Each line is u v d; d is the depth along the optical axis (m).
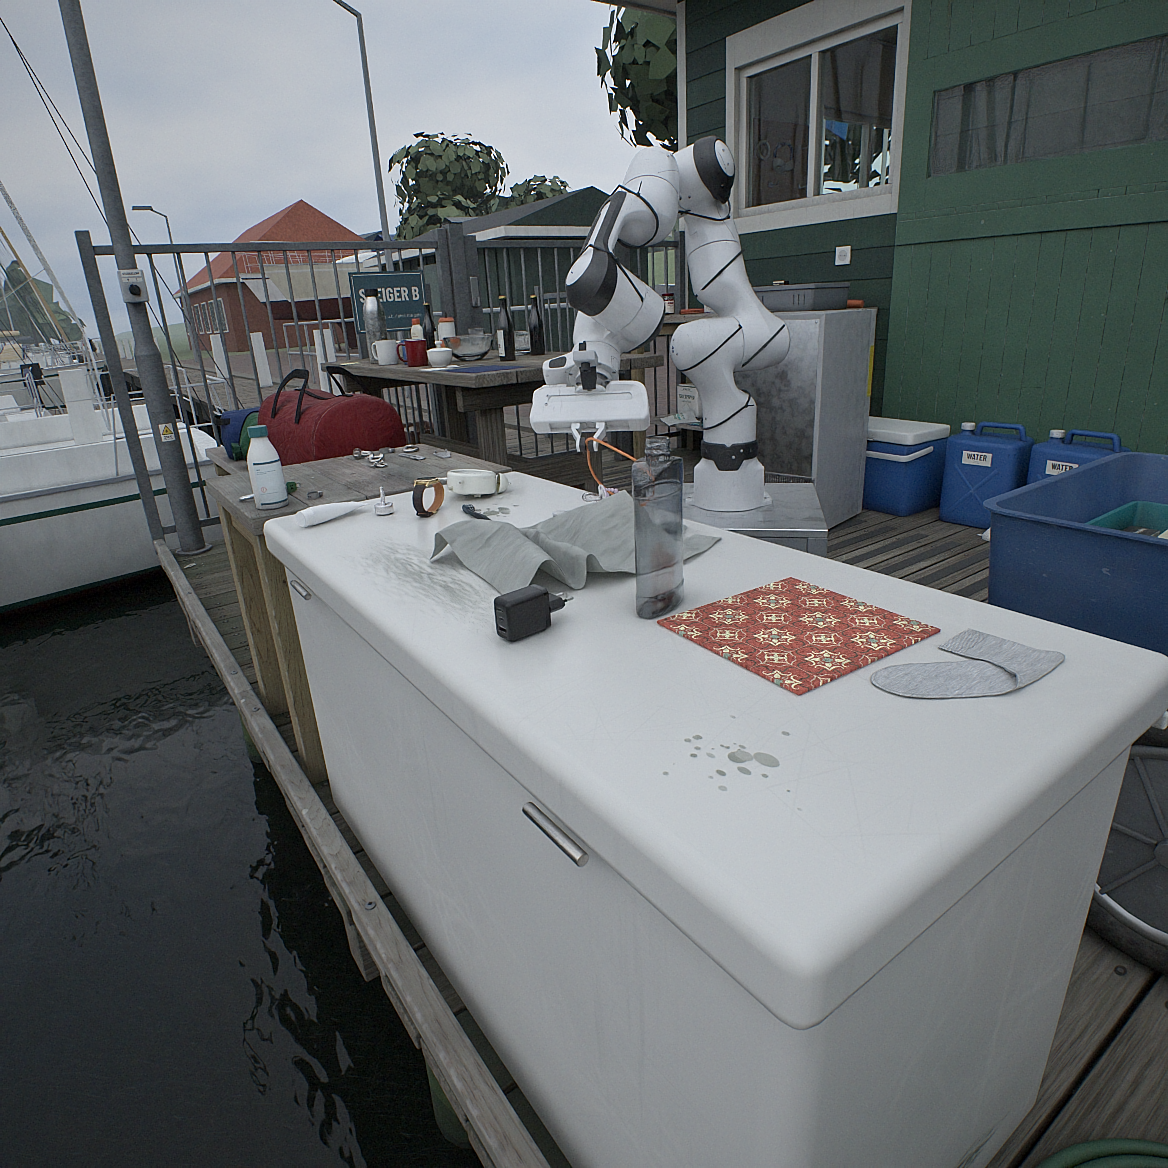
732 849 0.456
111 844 2.995
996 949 0.594
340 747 1.292
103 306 2.887
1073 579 1.057
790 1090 0.455
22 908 2.669
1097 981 1.005
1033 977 0.686
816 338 2.648
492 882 0.798
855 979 0.408
